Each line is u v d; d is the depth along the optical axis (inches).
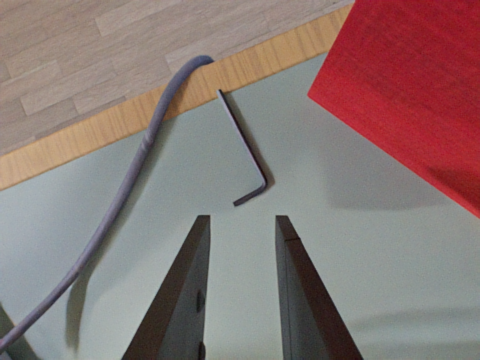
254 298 7.82
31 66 38.59
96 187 8.05
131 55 37.62
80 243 8.12
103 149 8.01
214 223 7.84
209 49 36.90
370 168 7.53
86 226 8.10
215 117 7.78
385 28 3.53
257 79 7.70
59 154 8.10
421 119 4.87
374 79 4.72
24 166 8.18
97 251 8.09
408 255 7.51
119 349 8.11
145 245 7.99
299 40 7.58
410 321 7.55
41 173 8.20
